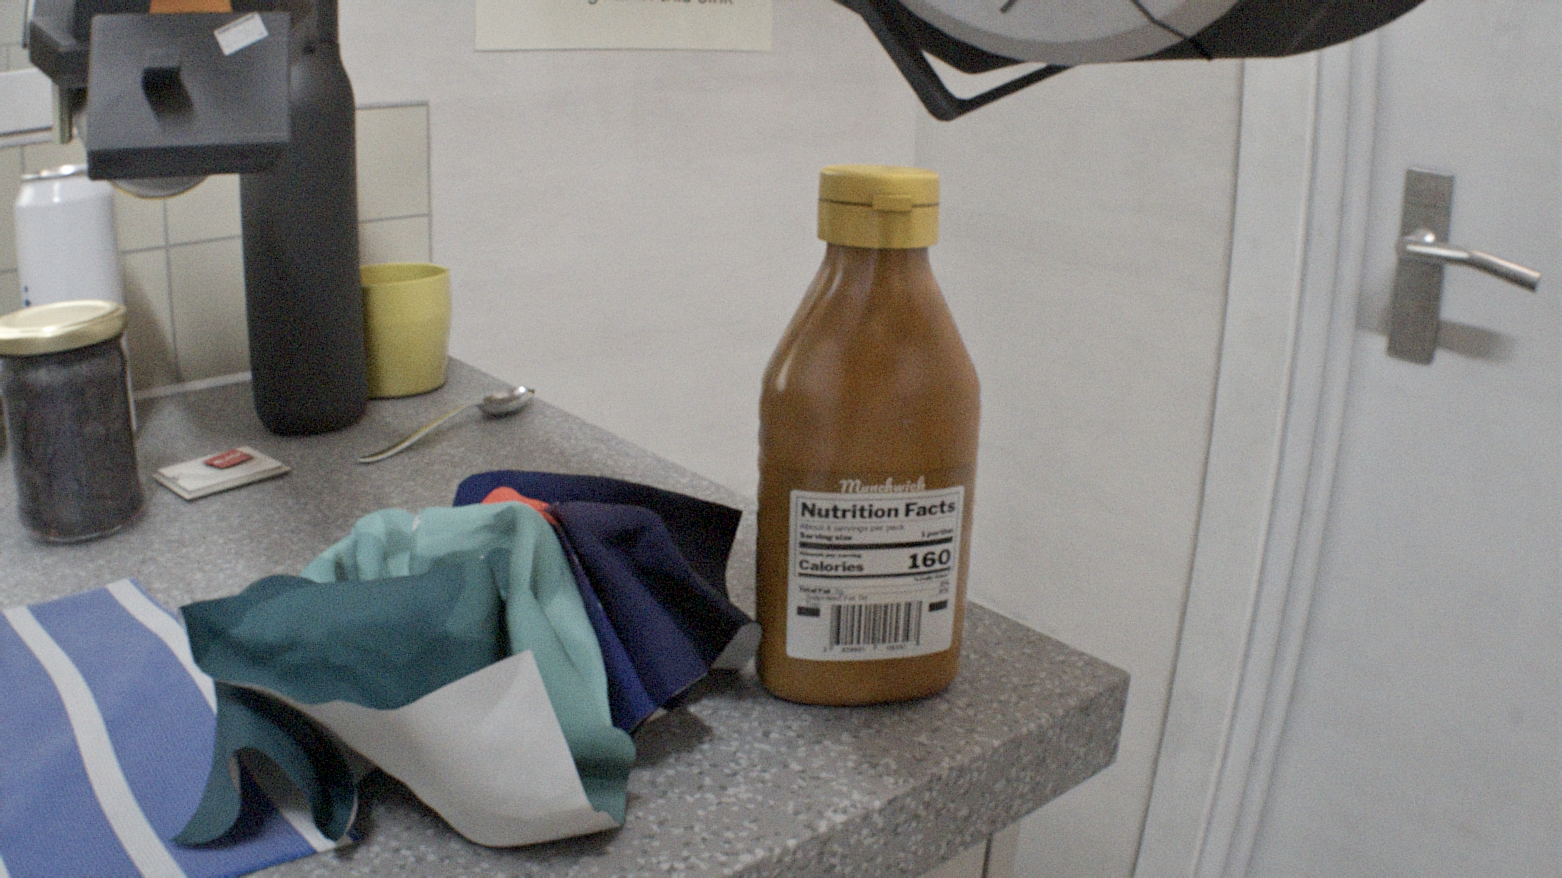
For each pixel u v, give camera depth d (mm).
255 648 300
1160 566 1002
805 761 366
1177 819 1009
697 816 336
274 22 334
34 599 437
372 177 806
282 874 293
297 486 583
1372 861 943
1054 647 442
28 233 563
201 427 674
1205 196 903
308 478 595
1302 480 918
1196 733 981
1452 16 770
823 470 371
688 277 1015
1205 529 946
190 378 754
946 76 1093
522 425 693
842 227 357
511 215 894
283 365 644
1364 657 933
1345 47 811
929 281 367
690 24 947
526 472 423
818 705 400
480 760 280
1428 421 857
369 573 380
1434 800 888
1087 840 1116
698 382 1050
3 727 341
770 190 1046
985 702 403
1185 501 971
